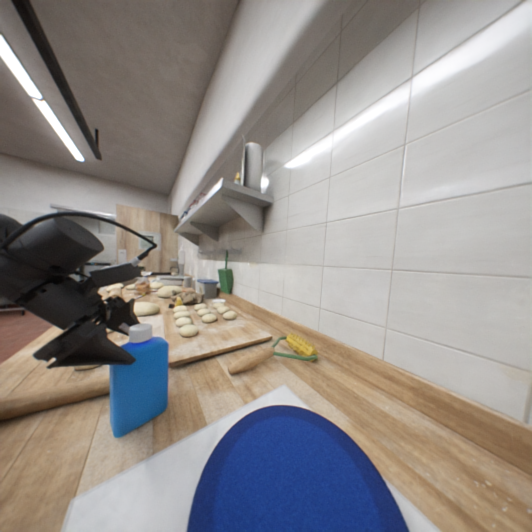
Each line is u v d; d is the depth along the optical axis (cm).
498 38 28.3
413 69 37.4
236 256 112.3
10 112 213.6
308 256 61.7
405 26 38.6
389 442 28.2
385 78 41.8
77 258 22.3
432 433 30.2
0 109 209.8
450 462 25.8
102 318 25.5
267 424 28.6
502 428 26.5
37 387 35.7
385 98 41.8
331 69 54.3
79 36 134.9
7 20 127.8
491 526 19.4
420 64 36.5
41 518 18.2
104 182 388.3
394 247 40.2
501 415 26.8
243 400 35.2
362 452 25.0
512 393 27.1
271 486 20.7
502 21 28.0
